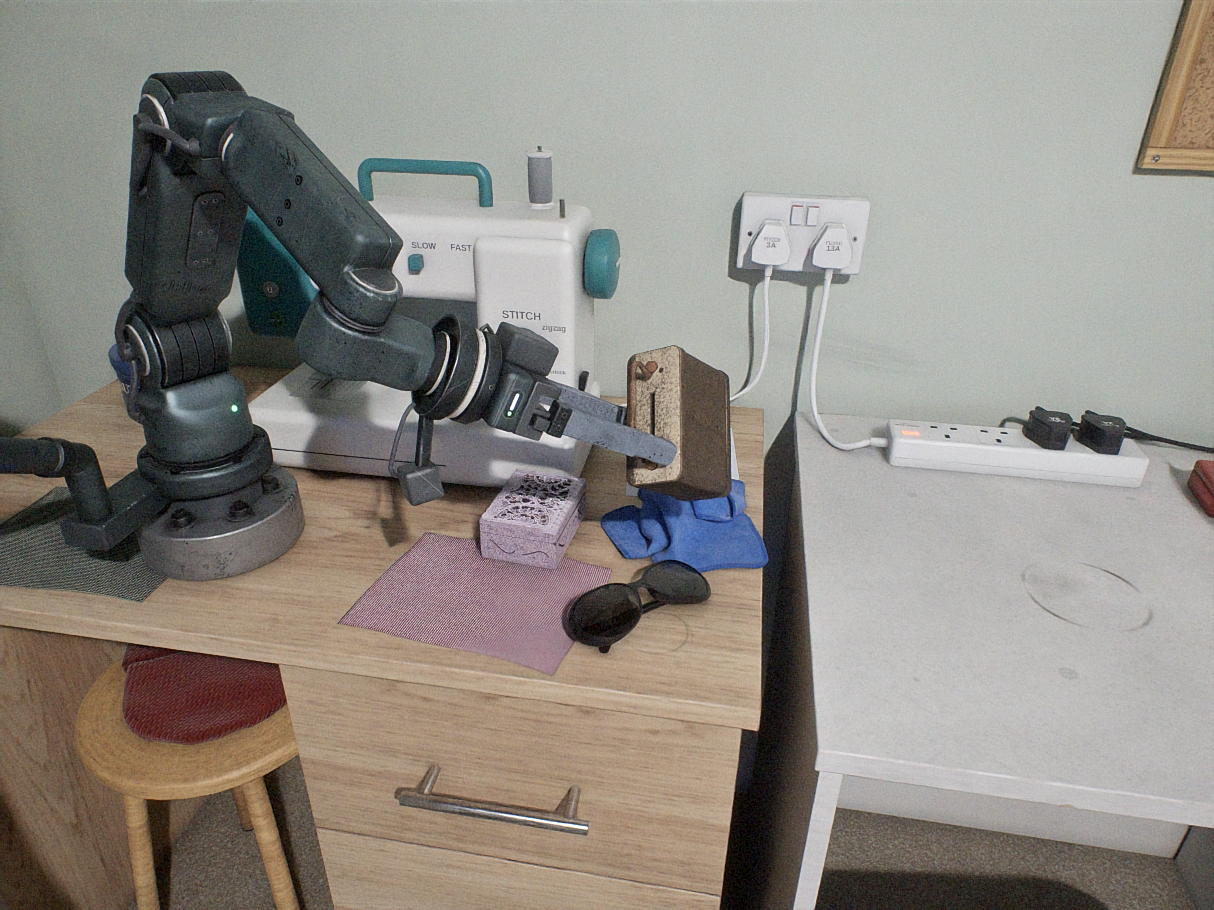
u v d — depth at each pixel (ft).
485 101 3.264
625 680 2.124
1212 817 1.820
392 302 1.580
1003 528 2.777
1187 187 2.977
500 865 2.584
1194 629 2.328
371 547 2.637
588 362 3.001
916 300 3.329
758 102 3.094
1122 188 3.015
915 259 3.257
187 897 4.142
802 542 2.729
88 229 3.837
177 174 1.834
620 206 3.362
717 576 2.522
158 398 2.325
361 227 1.534
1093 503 2.927
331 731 2.428
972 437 3.114
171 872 4.260
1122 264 3.134
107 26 3.387
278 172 1.594
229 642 2.256
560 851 2.500
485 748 2.346
